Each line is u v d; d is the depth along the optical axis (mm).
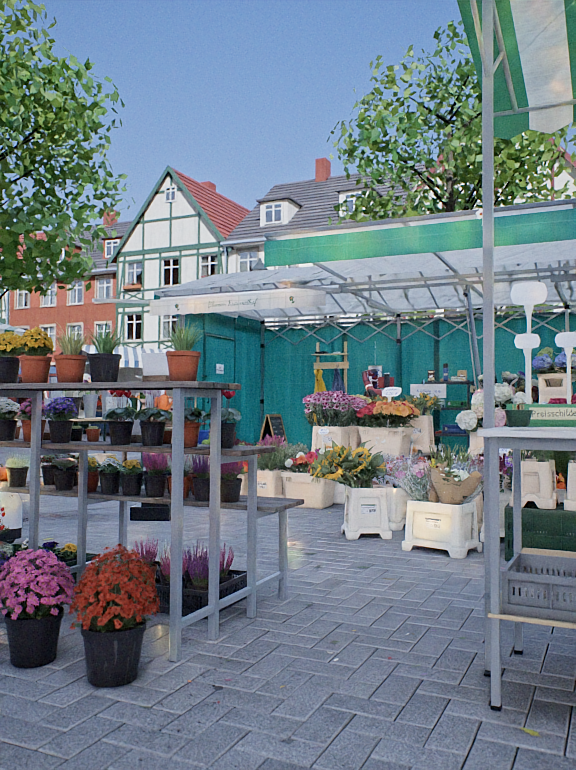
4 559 3170
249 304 8322
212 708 2013
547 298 10034
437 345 10750
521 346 2438
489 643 2294
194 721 1929
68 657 2412
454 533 4076
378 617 2903
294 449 6506
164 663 2360
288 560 3960
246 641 2587
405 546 4252
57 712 1981
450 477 4034
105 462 3315
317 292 7958
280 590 3151
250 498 2896
